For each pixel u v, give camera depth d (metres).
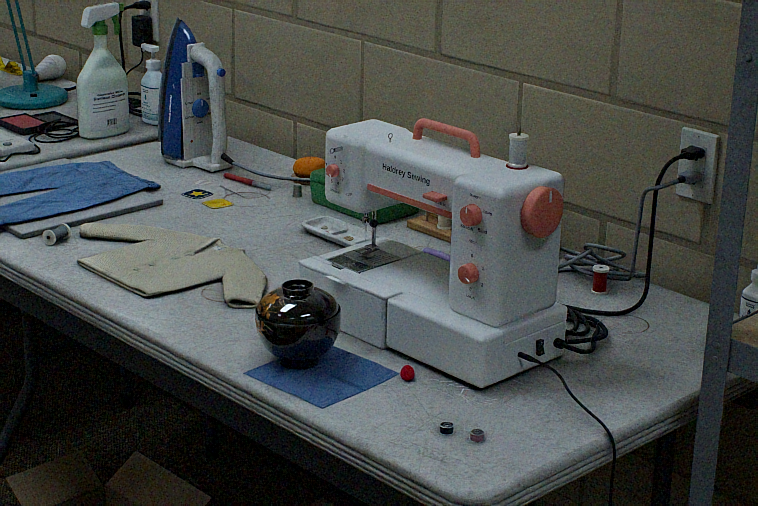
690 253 2.419
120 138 3.184
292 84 3.065
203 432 3.516
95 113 3.151
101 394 3.694
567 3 2.487
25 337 2.957
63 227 2.581
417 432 1.940
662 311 2.343
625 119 2.453
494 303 2.040
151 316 2.281
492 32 2.625
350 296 2.206
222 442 3.471
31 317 2.942
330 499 3.235
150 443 3.459
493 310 2.044
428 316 2.093
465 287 2.072
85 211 2.697
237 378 2.086
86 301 2.344
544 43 2.544
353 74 2.920
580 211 2.573
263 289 2.372
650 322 2.300
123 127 3.209
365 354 2.166
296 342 2.060
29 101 3.380
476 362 2.039
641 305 2.364
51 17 3.694
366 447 1.906
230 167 2.991
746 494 2.447
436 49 2.739
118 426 3.535
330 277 2.223
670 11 2.338
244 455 3.414
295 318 2.052
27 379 2.988
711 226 2.376
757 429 2.401
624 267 2.487
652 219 2.338
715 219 2.367
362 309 2.193
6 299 2.635
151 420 3.568
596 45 2.463
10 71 3.709
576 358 2.168
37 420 3.556
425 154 2.130
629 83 2.429
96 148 3.137
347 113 2.961
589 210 2.557
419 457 1.876
